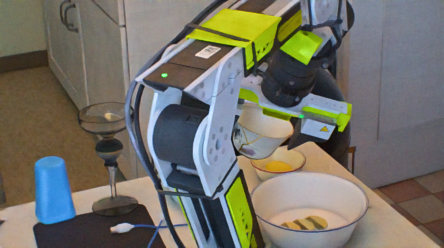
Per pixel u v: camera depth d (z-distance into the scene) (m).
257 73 0.848
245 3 0.927
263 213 1.415
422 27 2.857
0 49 4.151
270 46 0.868
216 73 0.794
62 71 3.756
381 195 3.004
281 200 1.452
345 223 1.413
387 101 2.910
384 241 1.368
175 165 0.859
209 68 0.798
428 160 3.097
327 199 1.452
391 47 2.832
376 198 1.492
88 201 1.511
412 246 1.353
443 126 3.067
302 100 1.076
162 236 1.400
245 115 1.193
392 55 2.846
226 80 0.805
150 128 0.820
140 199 1.512
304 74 1.016
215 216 0.954
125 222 1.439
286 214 1.444
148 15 2.706
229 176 0.858
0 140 3.496
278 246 1.353
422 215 2.875
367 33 2.768
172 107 0.827
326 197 1.452
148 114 2.838
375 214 1.444
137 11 2.686
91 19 3.063
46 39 3.946
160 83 0.779
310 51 0.977
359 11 2.722
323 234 1.302
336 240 1.325
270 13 0.896
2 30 4.120
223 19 0.885
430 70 2.943
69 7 3.228
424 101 2.983
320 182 1.455
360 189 1.401
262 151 1.148
